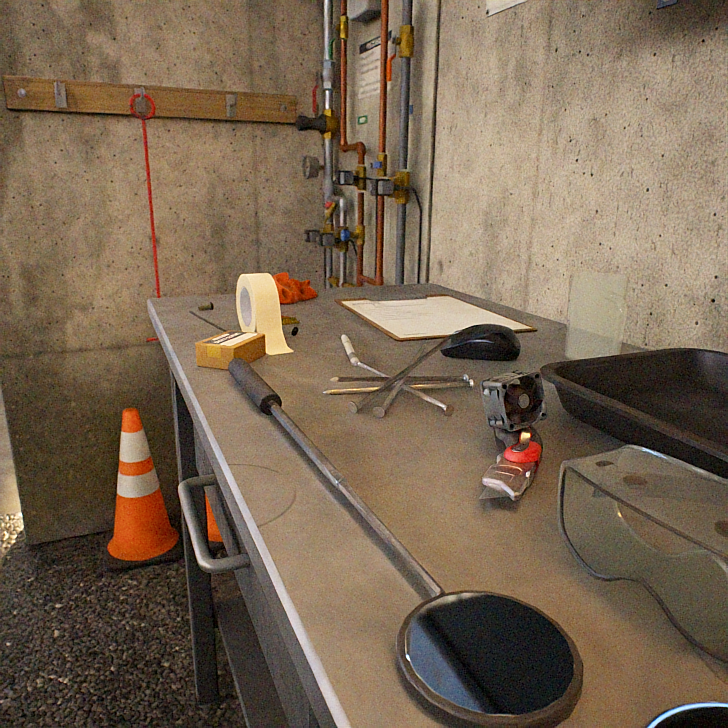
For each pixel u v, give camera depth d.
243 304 0.871
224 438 0.524
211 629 1.296
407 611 0.316
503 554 0.366
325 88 1.751
